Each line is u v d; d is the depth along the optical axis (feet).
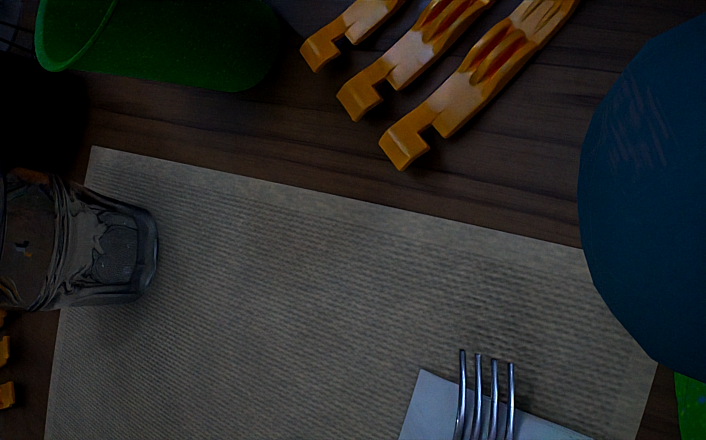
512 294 0.766
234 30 0.951
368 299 0.889
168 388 1.122
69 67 0.837
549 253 0.745
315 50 0.943
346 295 0.912
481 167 0.813
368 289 0.891
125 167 1.284
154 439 1.133
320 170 0.970
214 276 1.080
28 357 1.477
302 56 1.024
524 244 0.765
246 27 0.971
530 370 0.740
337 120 0.963
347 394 0.890
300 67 1.023
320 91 0.990
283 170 1.015
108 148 1.341
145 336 1.178
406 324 0.849
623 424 0.664
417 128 0.834
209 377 1.060
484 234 0.798
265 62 1.037
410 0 0.910
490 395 0.765
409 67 0.870
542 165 0.764
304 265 0.964
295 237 0.981
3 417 1.557
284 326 0.973
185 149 1.172
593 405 0.688
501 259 0.780
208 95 1.153
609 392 0.680
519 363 0.749
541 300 0.743
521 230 0.770
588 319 0.706
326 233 0.946
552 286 0.737
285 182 1.009
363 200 0.916
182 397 1.096
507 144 0.795
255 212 1.039
